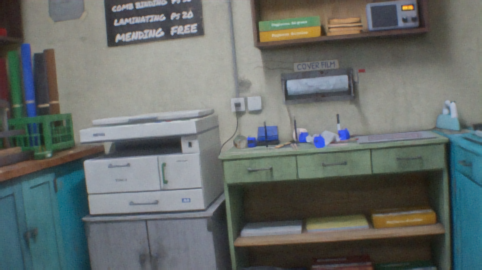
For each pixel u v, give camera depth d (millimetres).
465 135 2455
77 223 2783
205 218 2493
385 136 2670
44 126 2787
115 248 2570
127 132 2507
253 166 2555
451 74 2820
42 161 2407
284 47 2923
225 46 2985
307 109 2947
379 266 2789
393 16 2693
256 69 2970
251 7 2707
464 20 2787
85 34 3097
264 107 2980
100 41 3087
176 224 2515
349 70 2892
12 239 2145
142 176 2525
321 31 2898
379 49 2866
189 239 2512
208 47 2999
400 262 2811
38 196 2390
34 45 3150
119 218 2547
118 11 3044
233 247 2618
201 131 2565
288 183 2983
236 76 2973
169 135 2489
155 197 2524
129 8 3033
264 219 3018
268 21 2712
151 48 3046
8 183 2150
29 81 2857
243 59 2976
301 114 2953
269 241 2602
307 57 2925
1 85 2878
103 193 2716
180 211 2531
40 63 2834
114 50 3078
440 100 2839
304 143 2786
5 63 2892
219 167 2908
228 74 2994
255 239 2650
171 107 3055
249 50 2968
